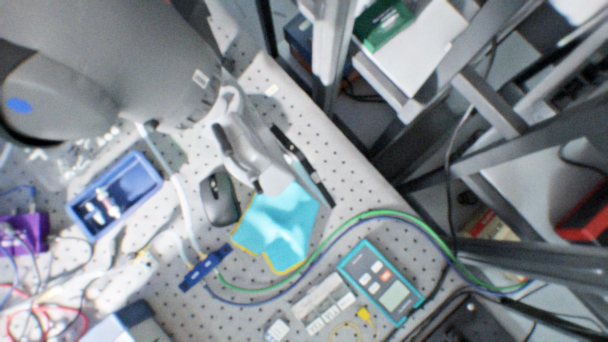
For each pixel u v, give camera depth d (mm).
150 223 660
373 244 656
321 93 777
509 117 471
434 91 550
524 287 593
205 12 501
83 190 646
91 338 530
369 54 705
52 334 634
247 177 322
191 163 675
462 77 479
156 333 603
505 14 349
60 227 659
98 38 227
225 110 376
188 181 671
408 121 702
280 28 1674
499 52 1660
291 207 648
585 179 672
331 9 469
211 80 324
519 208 665
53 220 661
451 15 716
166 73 281
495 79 1642
